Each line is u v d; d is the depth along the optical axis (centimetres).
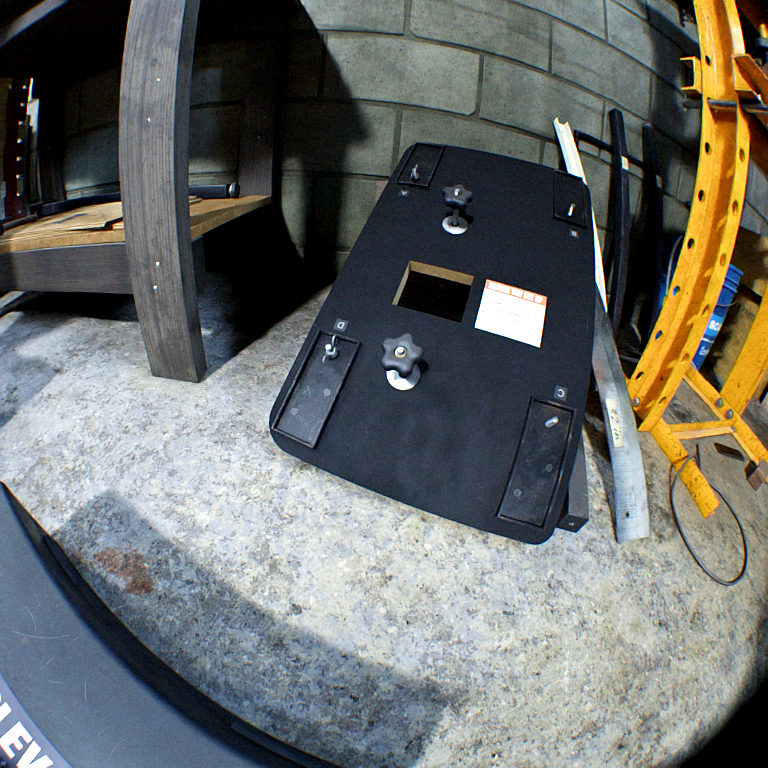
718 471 32.1
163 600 21.5
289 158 77.3
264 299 79.3
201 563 25.8
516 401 34.0
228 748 6.9
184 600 22.0
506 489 29.5
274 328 67.1
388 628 22.0
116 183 80.7
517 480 30.3
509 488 30.1
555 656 17.0
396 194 51.5
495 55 57.9
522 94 62.2
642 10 33.7
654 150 56.0
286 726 13.4
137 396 45.3
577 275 38.5
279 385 51.4
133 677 9.1
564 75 56.5
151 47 24.6
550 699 13.2
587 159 68.0
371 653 19.9
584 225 40.5
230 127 73.0
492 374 36.0
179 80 28.0
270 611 22.7
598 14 41.5
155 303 42.7
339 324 43.1
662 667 10.5
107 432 38.0
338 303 44.5
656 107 52.6
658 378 43.1
